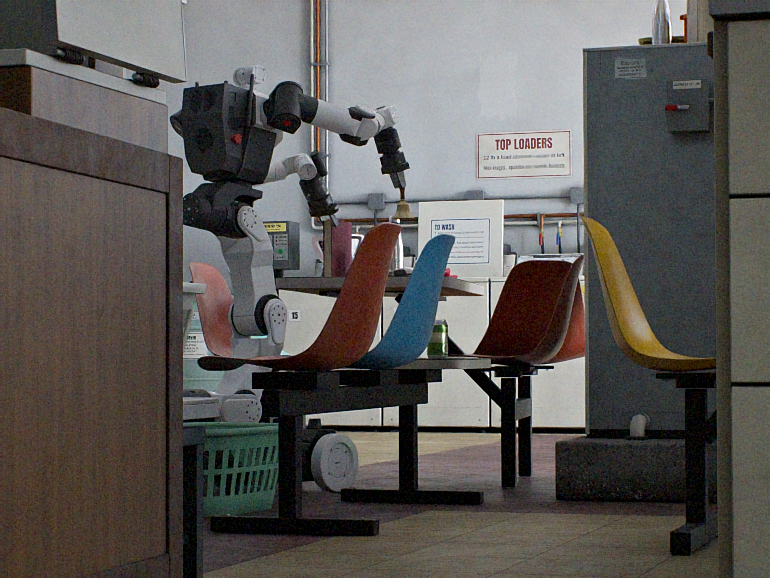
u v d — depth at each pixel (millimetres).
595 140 6361
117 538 2880
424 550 4597
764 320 2272
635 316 4918
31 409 2587
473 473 7493
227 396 6377
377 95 12403
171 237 3103
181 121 6652
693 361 4506
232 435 5525
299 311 11589
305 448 6464
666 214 6278
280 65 12619
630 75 6330
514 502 6047
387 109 6730
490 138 12156
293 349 11594
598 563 4302
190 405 3606
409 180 12319
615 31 11929
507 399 6751
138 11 3049
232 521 5074
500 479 7136
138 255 2977
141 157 2977
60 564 2675
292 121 6386
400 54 12363
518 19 12125
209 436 5479
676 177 6271
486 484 6871
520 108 12104
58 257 2680
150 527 3014
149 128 3142
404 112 12343
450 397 11279
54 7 2778
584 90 6378
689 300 6246
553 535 4959
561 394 11073
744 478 2274
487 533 5020
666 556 4443
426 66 12306
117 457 2884
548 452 9028
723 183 2311
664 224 6279
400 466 6032
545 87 12058
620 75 6341
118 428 2889
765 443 2268
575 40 12006
